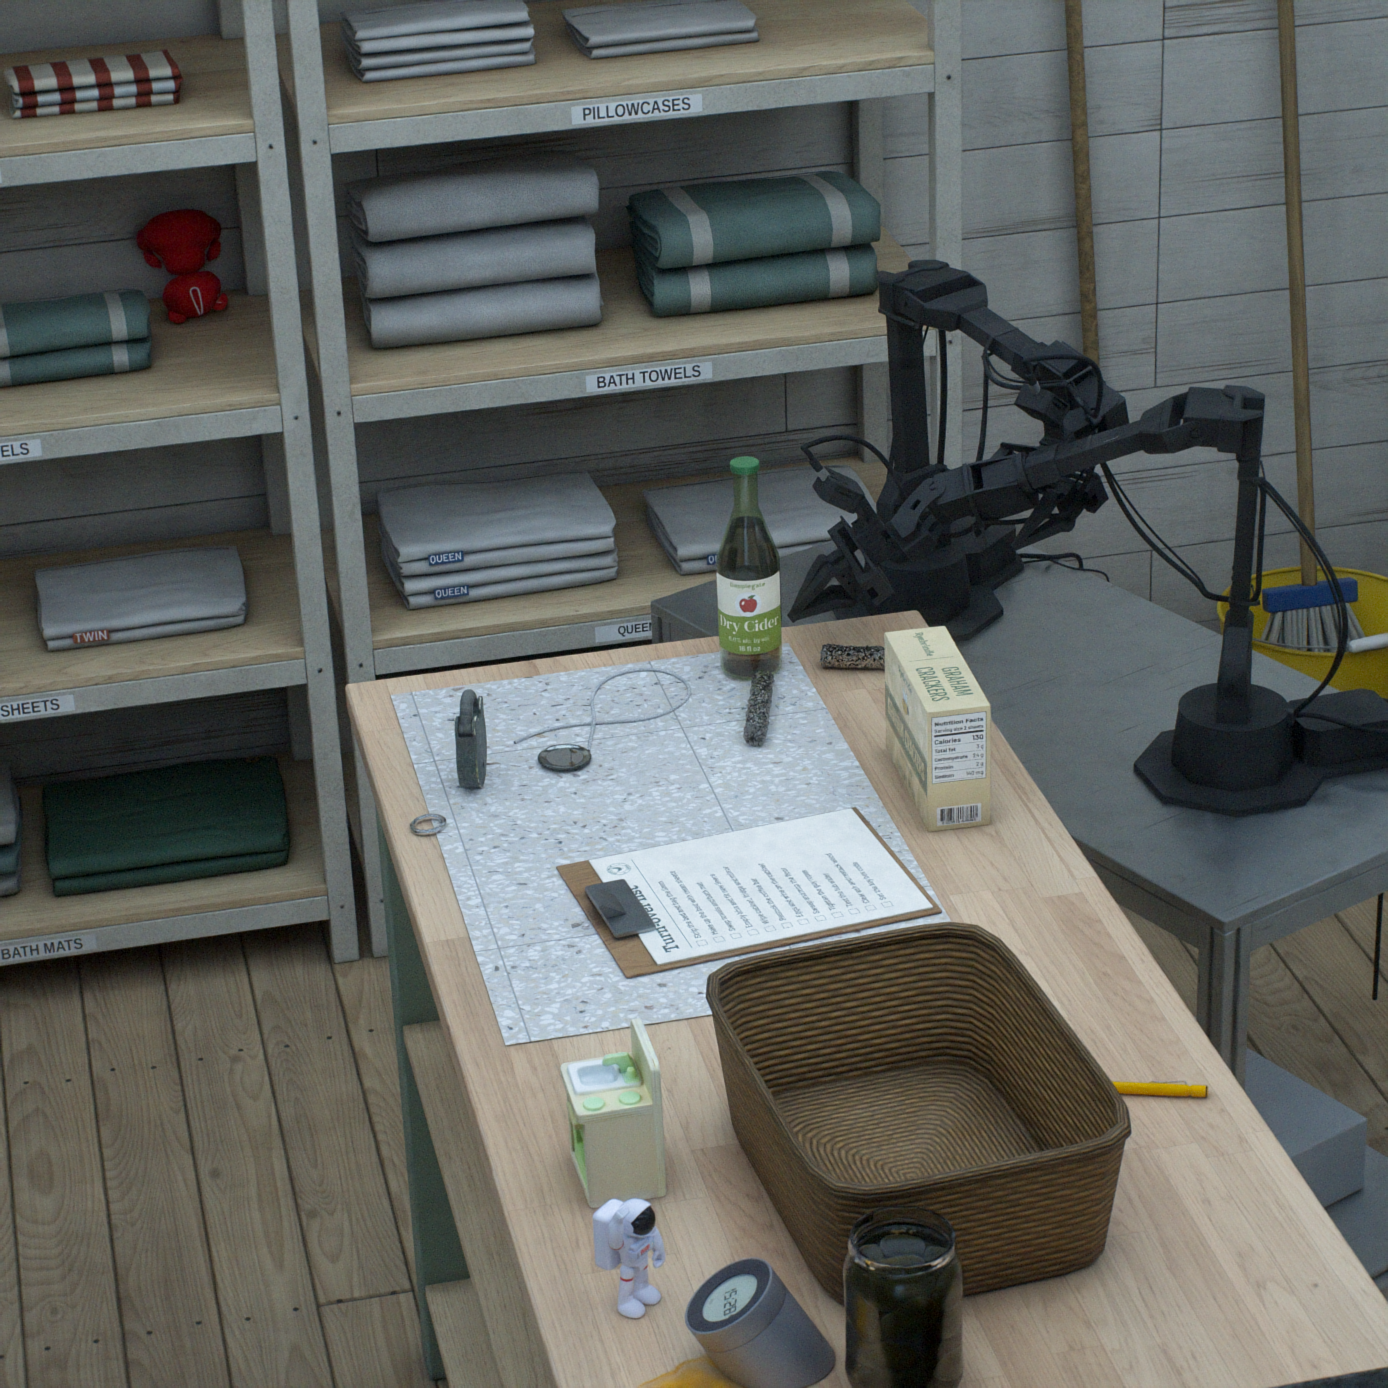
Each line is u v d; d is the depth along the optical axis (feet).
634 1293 9.104
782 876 11.063
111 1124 15.340
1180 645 13.795
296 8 14.532
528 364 15.458
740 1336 8.659
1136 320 17.659
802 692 12.299
